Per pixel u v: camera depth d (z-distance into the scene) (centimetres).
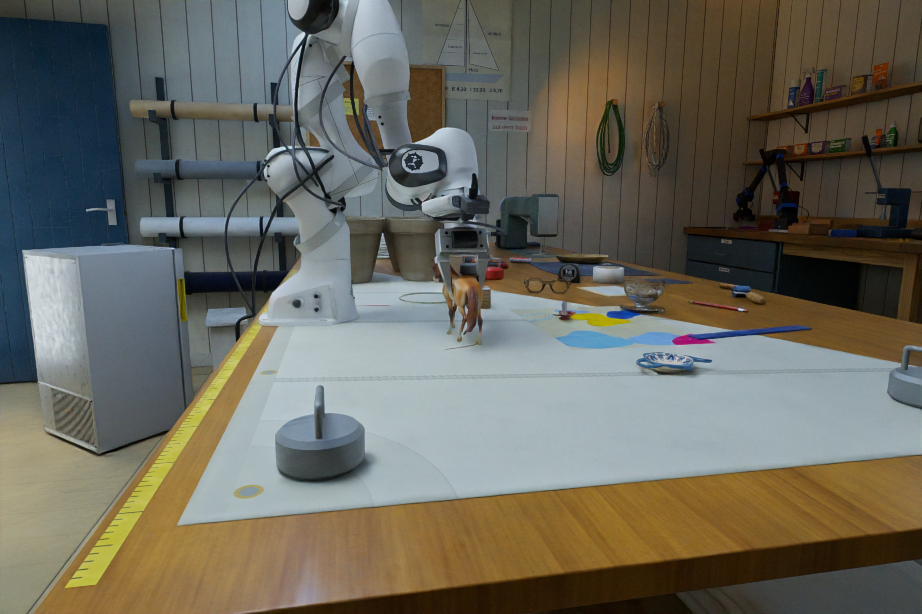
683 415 74.5
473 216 108.3
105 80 331.8
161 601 39.4
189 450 63.4
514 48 388.1
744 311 146.1
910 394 77.7
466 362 98.8
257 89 361.7
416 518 49.9
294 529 48.2
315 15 113.8
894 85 334.4
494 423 71.5
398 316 138.6
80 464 239.3
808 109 378.4
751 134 432.4
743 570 45.8
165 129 352.7
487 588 41.6
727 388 85.5
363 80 114.3
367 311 144.7
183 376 276.5
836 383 88.2
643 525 49.0
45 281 249.0
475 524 49.1
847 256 300.1
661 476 57.7
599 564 43.7
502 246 351.4
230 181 367.6
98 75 330.5
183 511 50.9
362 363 97.9
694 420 72.8
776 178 426.9
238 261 376.6
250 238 375.7
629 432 68.9
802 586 114.0
